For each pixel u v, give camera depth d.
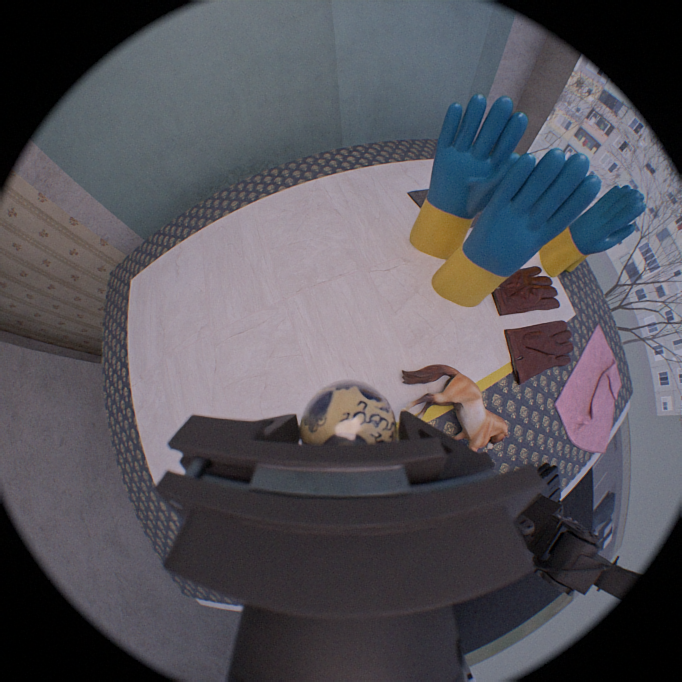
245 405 0.347
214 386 0.356
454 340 0.352
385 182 0.444
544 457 0.290
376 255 0.395
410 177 0.448
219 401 0.350
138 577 0.299
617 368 0.305
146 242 0.473
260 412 0.343
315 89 0.335
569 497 0.857
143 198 0.401
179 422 0.344
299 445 0.054
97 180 0.229
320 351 0.360
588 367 0.317
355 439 0.085
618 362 0.308
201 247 0.432
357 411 0.090
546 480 0.241
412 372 0.319
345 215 0.422
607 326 0.334
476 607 0.690
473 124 0.134
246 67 0.202
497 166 0.171
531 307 0.347
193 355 0.372
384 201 0.428
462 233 0.309
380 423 0.091
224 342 0.373
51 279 0.302
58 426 0.347
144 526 0.285
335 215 0.423
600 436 0.272
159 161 0.332
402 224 0.410
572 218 0.117
